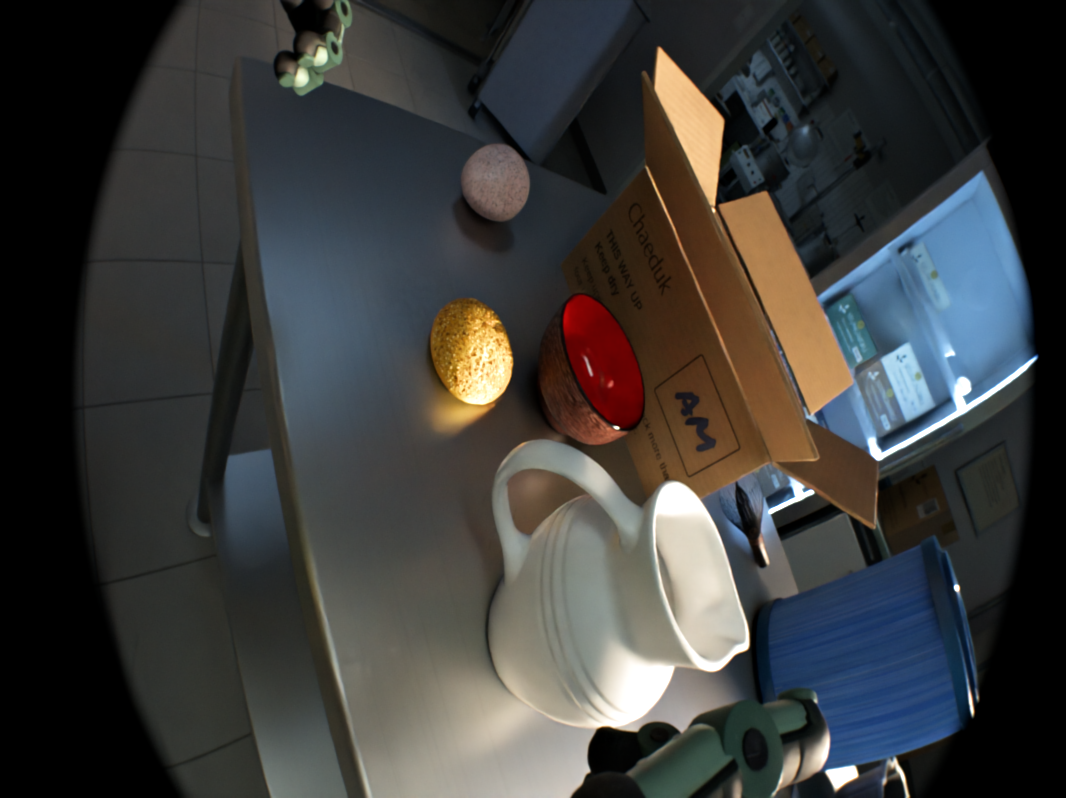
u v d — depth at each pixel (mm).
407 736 227
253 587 696
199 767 679
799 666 458
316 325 277
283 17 1499
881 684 391
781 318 577
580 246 498
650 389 455
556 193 581
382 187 362
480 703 263
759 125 5370
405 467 286
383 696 226
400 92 1837
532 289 462
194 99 1132
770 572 630
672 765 69
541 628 222
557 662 215
